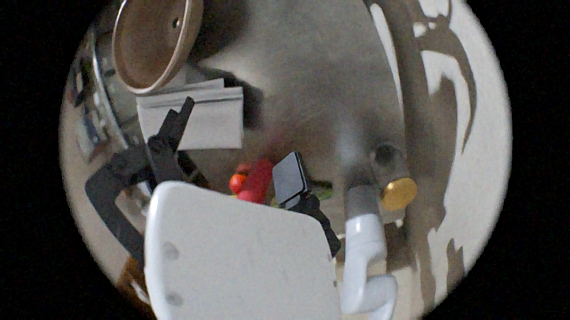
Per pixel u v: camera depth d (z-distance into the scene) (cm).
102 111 85.2
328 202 47.6
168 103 29.1
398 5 23.1
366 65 28.9
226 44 31.1
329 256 8.7
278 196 14.3
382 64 28.0
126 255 98.1
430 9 13.8
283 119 37.5
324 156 40.3
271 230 7.3
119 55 23.0
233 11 27.2
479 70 9.5
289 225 8.4
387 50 45.9
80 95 69.6
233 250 5.4
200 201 6.1
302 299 5.1
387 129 34.3
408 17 22.5
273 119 37.9
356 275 22.7
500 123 7.2
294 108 35.9
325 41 28.2
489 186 10.2
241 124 35.0
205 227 5.4
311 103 34.7
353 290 20.2
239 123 33.2
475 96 12.6
